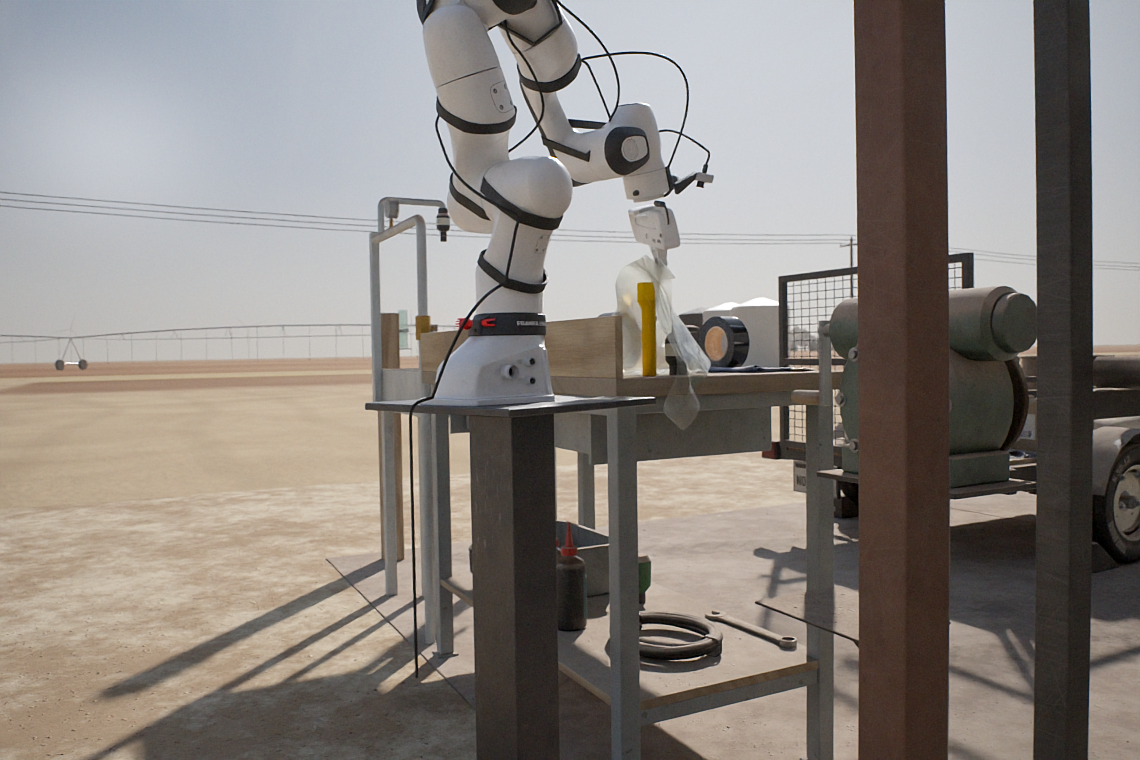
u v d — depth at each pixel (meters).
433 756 2.065
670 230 1.665
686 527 4.723
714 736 2.144
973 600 3.248
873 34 1.071
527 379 1.371
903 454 1.051
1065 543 0.898
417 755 2.071
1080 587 0.904
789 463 7.318
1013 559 3.859
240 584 3.671
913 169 1.044
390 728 2.225
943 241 1.070
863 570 1.114
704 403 1.808
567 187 1.349
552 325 1.911
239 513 5.363
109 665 2.700
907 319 1.045
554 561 1.449
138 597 3.481
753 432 2.104
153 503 5.774
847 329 1.552
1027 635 2.835
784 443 4.511
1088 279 0.899
